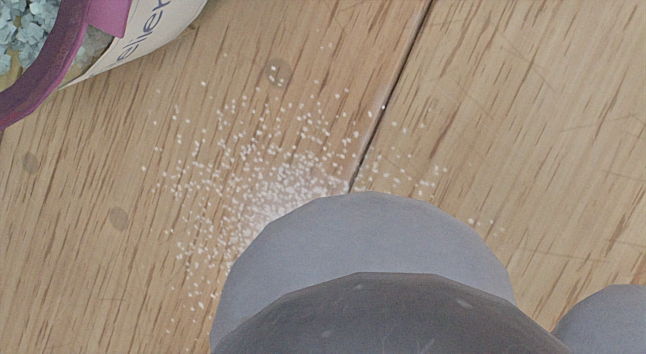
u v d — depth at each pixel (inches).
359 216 3.14
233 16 17.21
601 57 15.26
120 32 13.80
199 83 17.63
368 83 16.58
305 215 3.18
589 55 15.31
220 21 17.31
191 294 18.39
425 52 16.17
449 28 15.97
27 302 19.76
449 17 15.95
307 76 16.92
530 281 16.18
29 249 19.52
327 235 3.09
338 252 3.05
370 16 16.38
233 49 17.31
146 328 18.86
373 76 16.53
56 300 19.49
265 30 17.05
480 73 15.92
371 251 3.06
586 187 15.64
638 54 15.07
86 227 18.96
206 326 18.39
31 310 19.76
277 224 3.21
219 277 18.13
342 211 3.16
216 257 18.08
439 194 16.47
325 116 16.92
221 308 3.12
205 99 17.64
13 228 19.58
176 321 18.60
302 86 16.98
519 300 16.30
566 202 15.79
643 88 15.12
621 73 15.19
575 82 15.45
